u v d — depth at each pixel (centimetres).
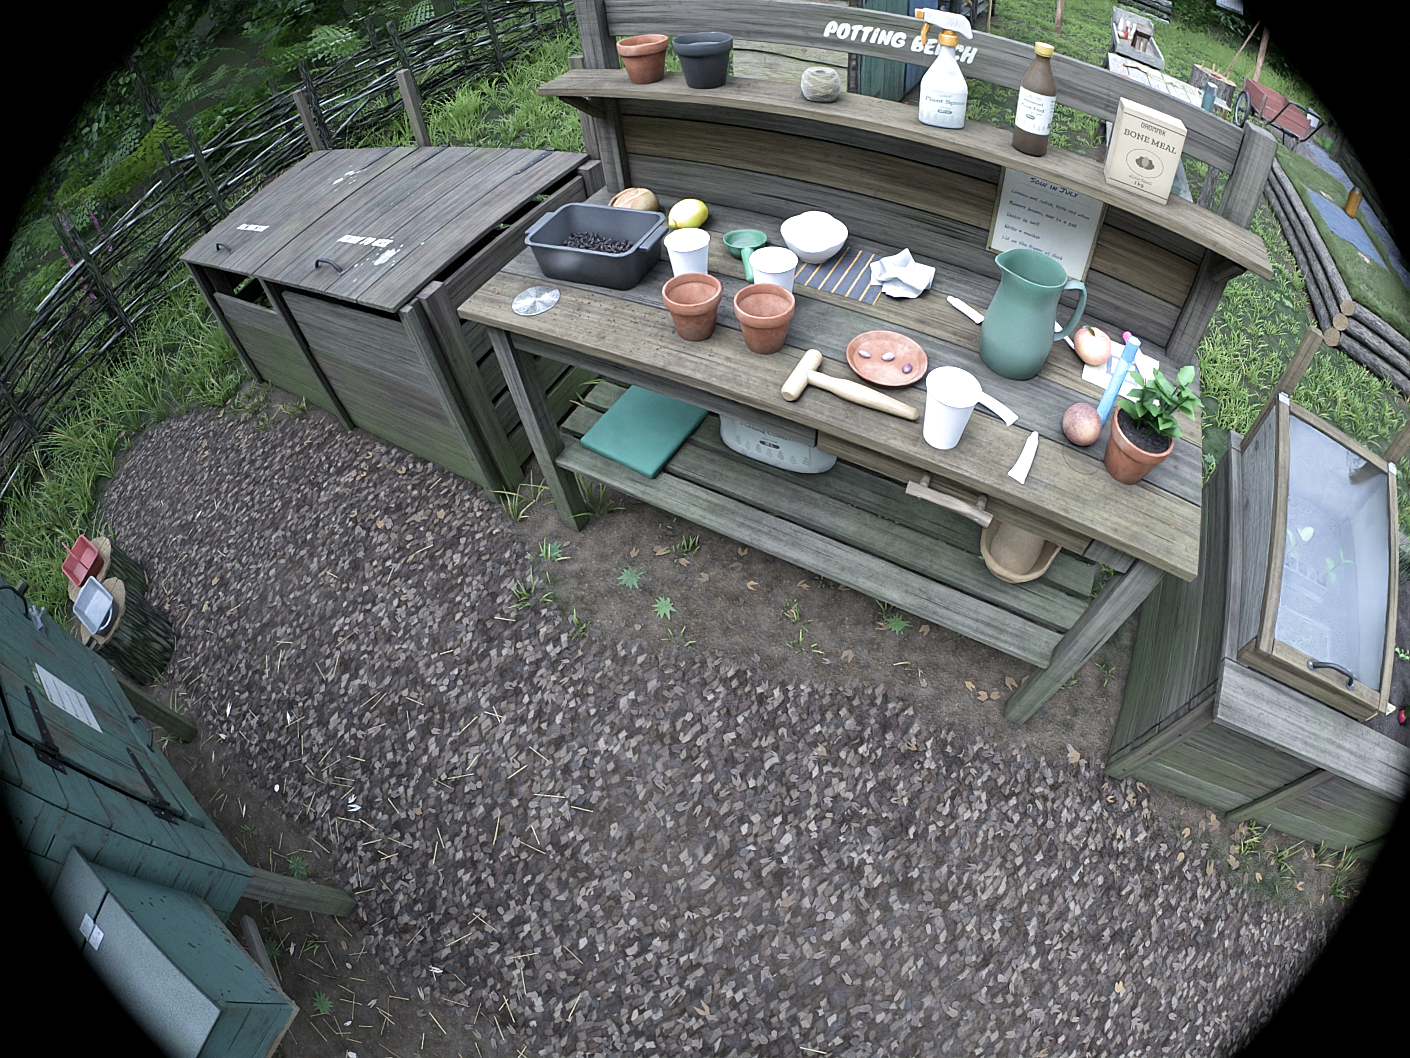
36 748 62.0
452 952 135.0
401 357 173.3
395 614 191.7
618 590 191.2
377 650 185.0
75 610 158.9
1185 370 78.9
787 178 133.5
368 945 134.9
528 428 167.7
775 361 115.5
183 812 100.3
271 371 250.7
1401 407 210.7
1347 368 227.6
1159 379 82.7
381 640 186.9
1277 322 245.2
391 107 424.7
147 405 250.6
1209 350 227.7
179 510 227.0
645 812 155.4
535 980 131.2
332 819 155.3
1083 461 98.6
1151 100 77.1
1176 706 119.2
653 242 123.7
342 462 230.1
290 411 249.6
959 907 134.0
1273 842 123.0
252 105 401.2
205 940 75.7
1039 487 96.5
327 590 198.3
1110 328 117.4
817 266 131.0
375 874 146.7
